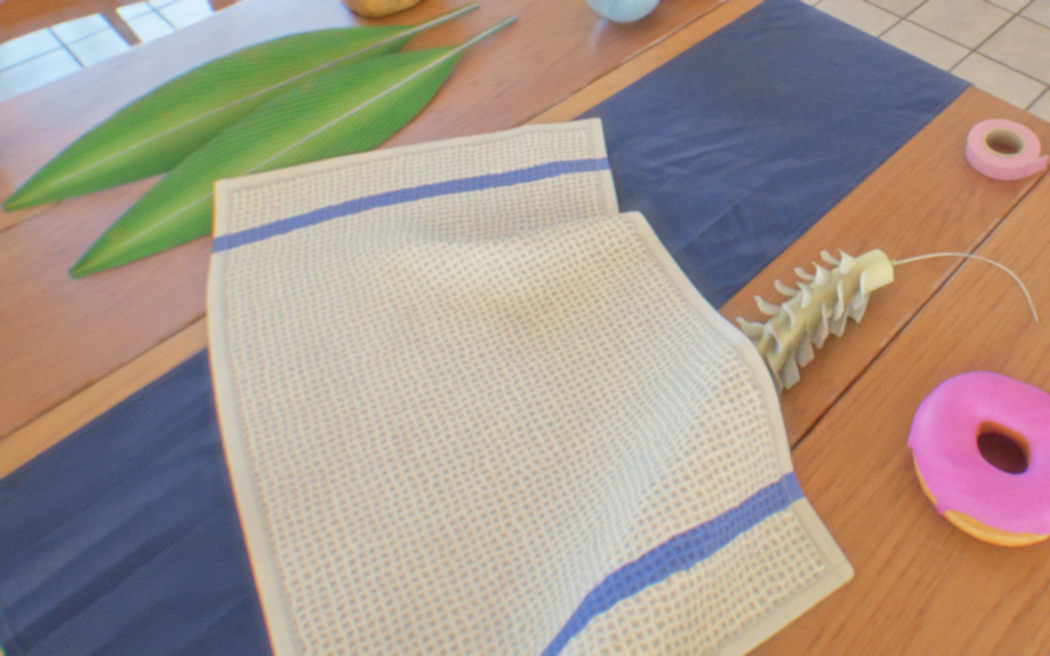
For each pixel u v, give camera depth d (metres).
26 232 0.690
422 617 0.481
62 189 0.718
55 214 0.704
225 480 0.540
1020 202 0.725
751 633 0.474
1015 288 0.657
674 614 0.446
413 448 0.554
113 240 0.673
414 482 0.537
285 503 0.527
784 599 0.489
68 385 0.589
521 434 0.562
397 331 0.620
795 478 0.539
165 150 0.749
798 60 0.864
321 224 0.695
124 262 0.666
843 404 0.584
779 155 0.762
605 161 0.750
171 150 0.750
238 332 0.618
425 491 0.533
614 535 0.481
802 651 0.473
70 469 0.544
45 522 0.520
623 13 0.874
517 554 0.507
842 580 0.498
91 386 0.590
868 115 0.802
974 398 0.546
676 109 0.806
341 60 0.834
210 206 0.703
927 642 0.476
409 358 0.603
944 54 2.119
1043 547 0.515
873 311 0.640
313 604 0.485
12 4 1.055
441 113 0.801
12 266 0.665
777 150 0.767
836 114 0.803
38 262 0.668
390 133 0.776
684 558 0.463
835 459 0.555
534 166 0.741
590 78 0.841
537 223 0.697
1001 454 0.558
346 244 0.679
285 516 0.521
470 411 0.573
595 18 0.916
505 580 0.496
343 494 0.531
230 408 0.573
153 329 0.623
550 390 0.586
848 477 0.546
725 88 0.830
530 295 0.643
